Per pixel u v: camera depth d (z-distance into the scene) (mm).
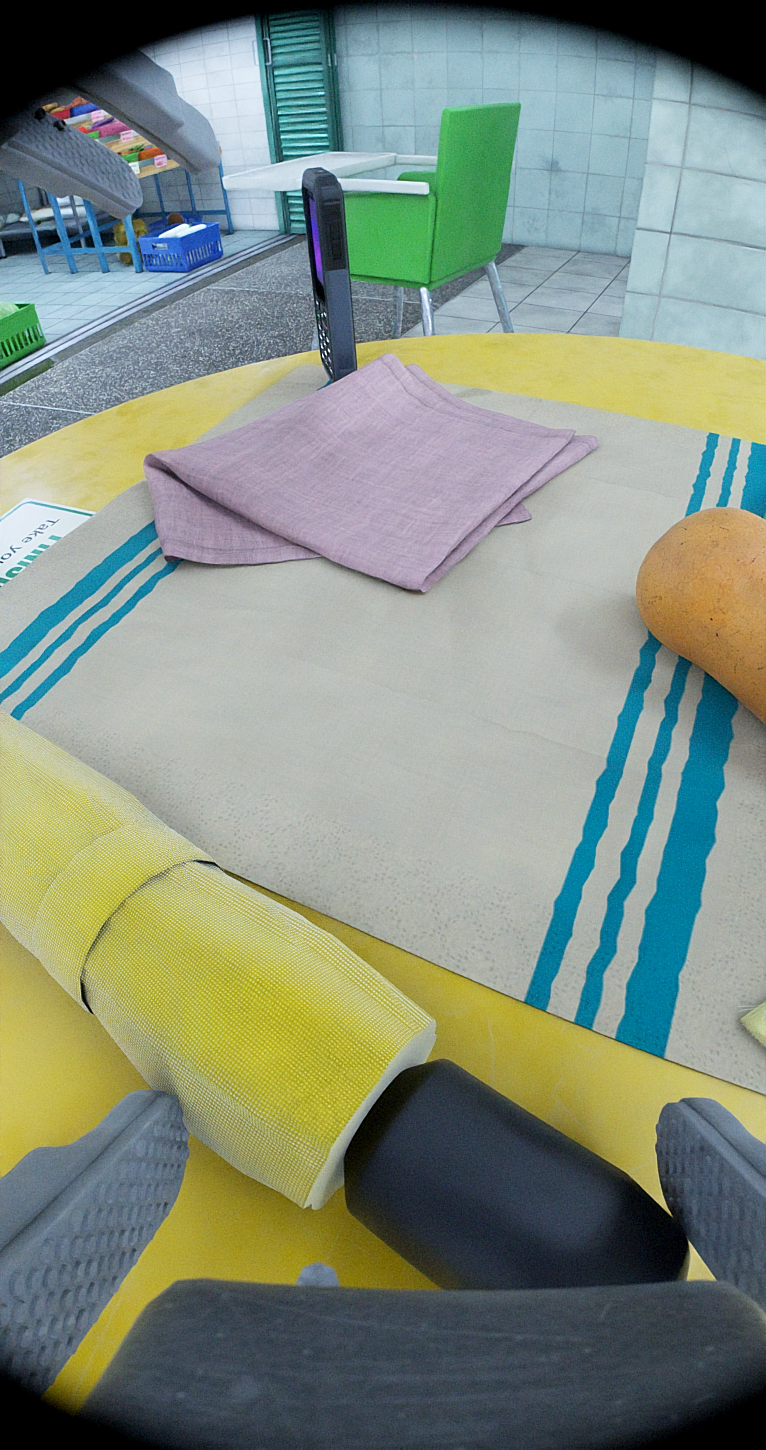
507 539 315
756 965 182
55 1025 180
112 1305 136
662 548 233
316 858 210
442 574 297
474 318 2619
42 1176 92
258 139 3515
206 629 283
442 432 372
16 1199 84
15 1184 89
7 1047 176
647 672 257
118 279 3399
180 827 219
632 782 224
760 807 216
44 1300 75
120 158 224
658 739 235
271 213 3858
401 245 1193
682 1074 166
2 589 307
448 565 299
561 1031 175
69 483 375
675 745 233
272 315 2754
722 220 886
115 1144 107
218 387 452
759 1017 169
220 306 2893
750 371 448
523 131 2992
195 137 206
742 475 351
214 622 286
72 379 2424
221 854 213
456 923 195
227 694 256
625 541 313
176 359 2472
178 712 253
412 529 314
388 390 384
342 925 197
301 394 434
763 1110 159
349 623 281
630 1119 160
